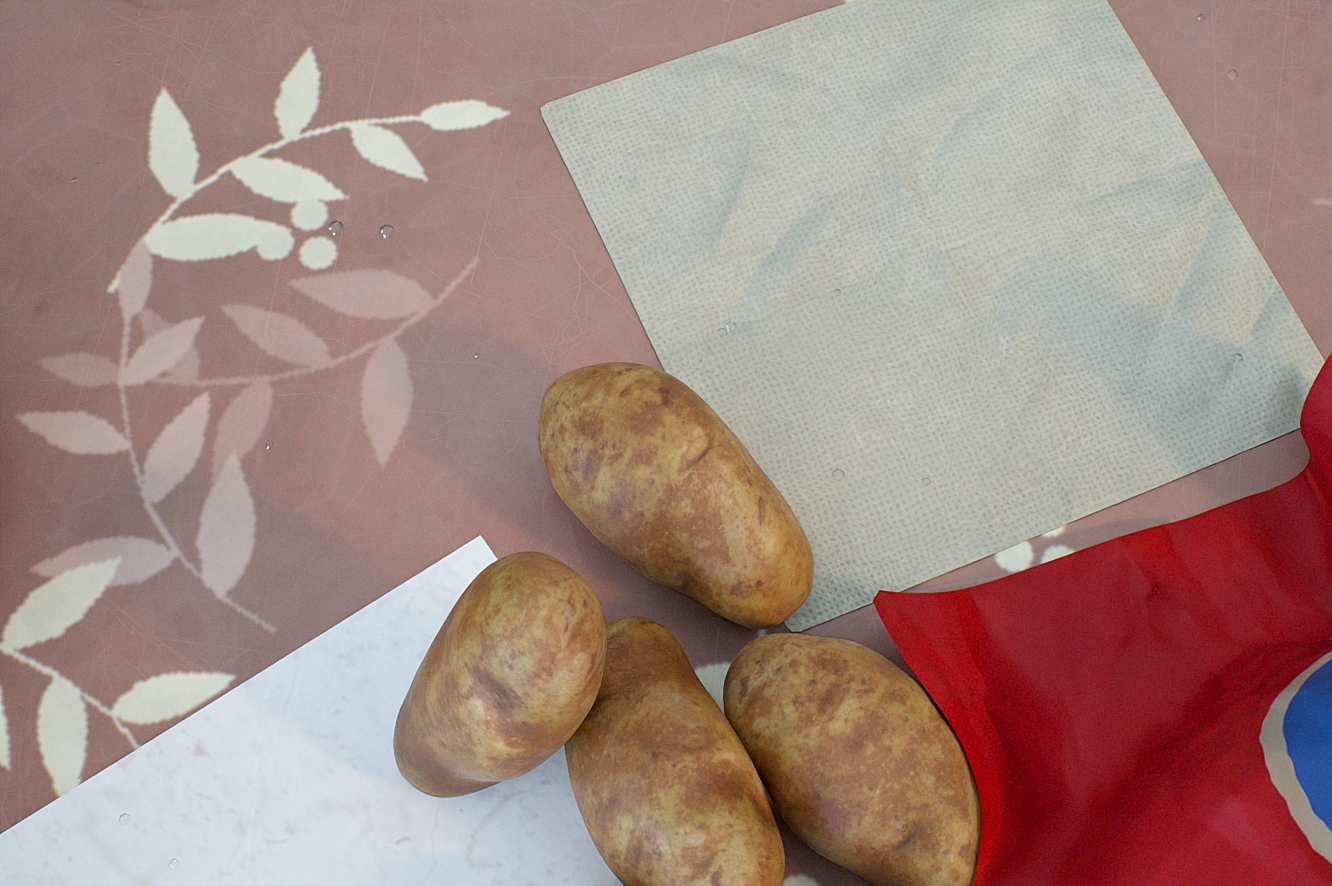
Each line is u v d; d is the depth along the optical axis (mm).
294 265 779
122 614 719
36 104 806
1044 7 838
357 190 793
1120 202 800
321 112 808
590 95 813
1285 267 791
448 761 656
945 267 785
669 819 637
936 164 805
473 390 759
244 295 773
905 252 787
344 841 688
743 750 657
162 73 813
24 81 810
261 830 688
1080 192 801
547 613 616
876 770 654
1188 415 763
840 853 661
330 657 714
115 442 746
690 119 810
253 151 799
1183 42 834
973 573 735
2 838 684
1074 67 826
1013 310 779
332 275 777
